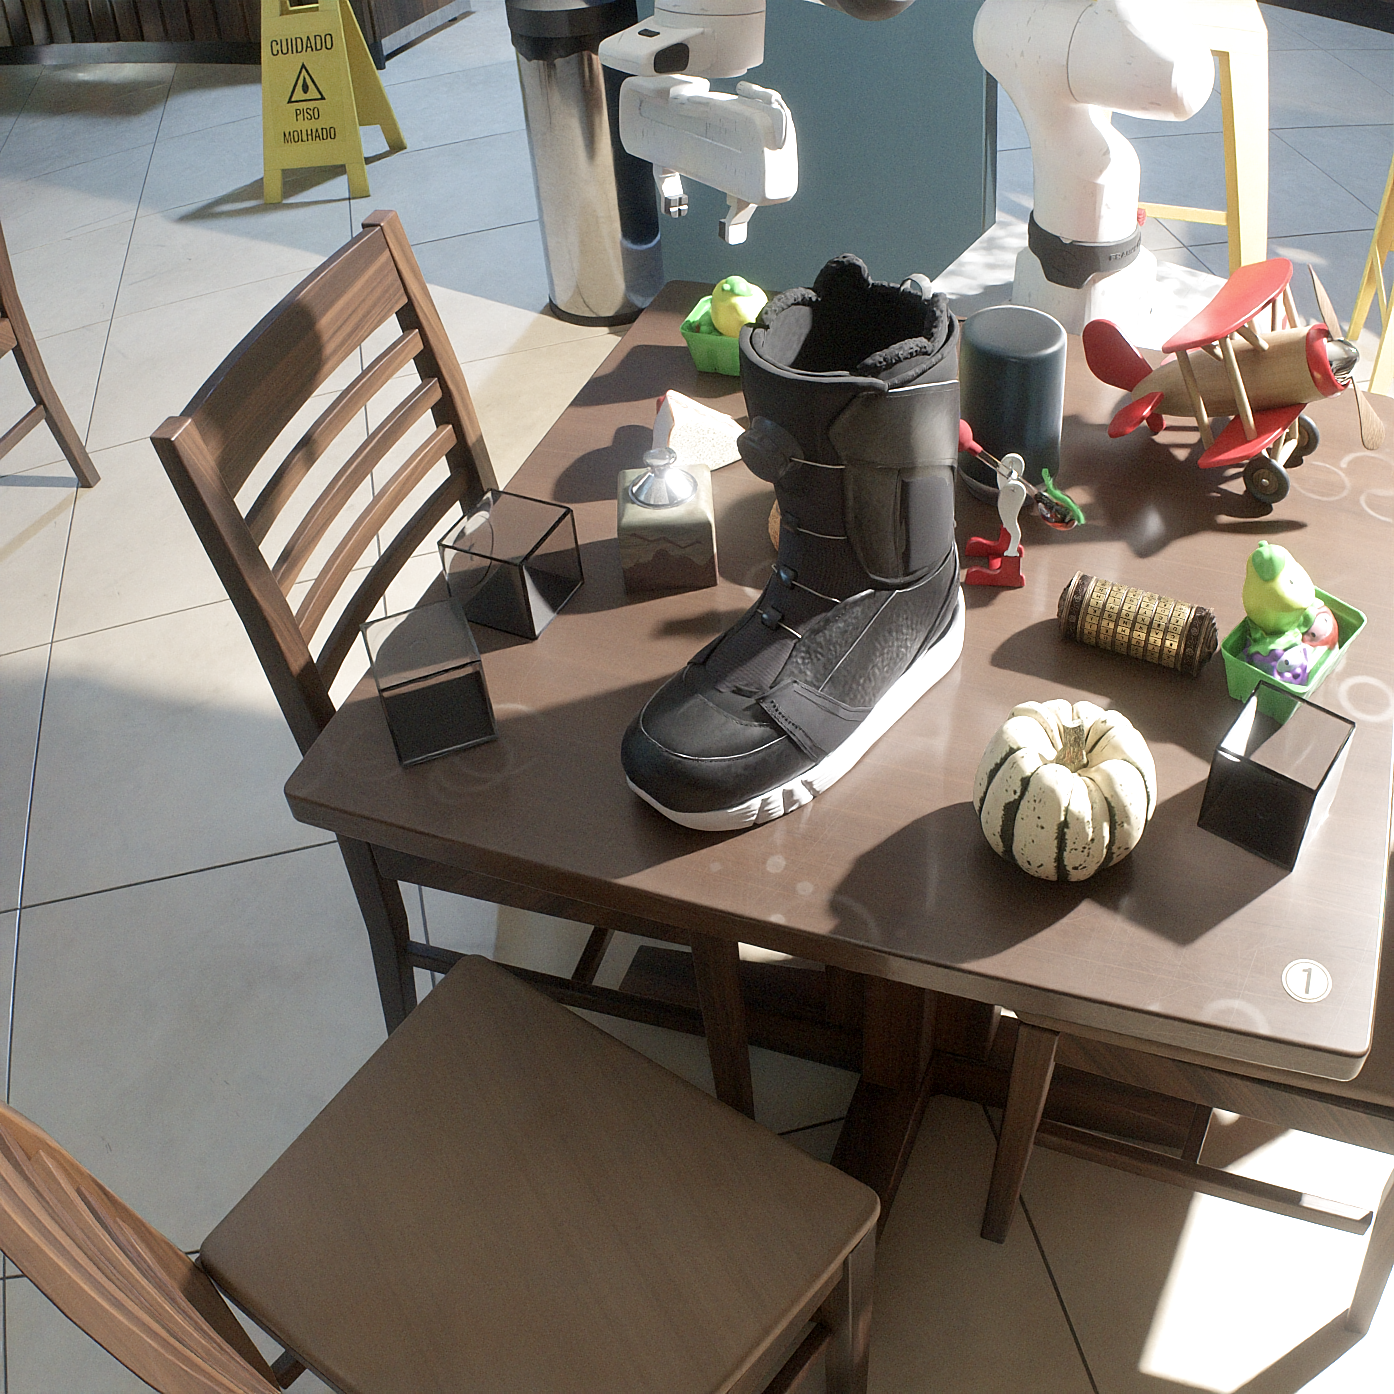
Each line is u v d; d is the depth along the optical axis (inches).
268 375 51.42
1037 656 44.40
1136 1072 49.49
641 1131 46.84
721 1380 40.60
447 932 76.08
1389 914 50.08
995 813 37.20
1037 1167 63.99
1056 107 54.47
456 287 125.27
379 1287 43.23
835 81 95.76
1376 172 134.72
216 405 48.46
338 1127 47.51
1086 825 36.05
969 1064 64.61
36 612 98.08
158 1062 71.07
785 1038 68.39
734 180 44.57
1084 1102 63.61
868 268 105.55
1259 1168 62.52
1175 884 37.92
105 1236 34.08
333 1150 46.88
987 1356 57.70
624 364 57.74
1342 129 142.79
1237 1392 54.96
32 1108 69.19
